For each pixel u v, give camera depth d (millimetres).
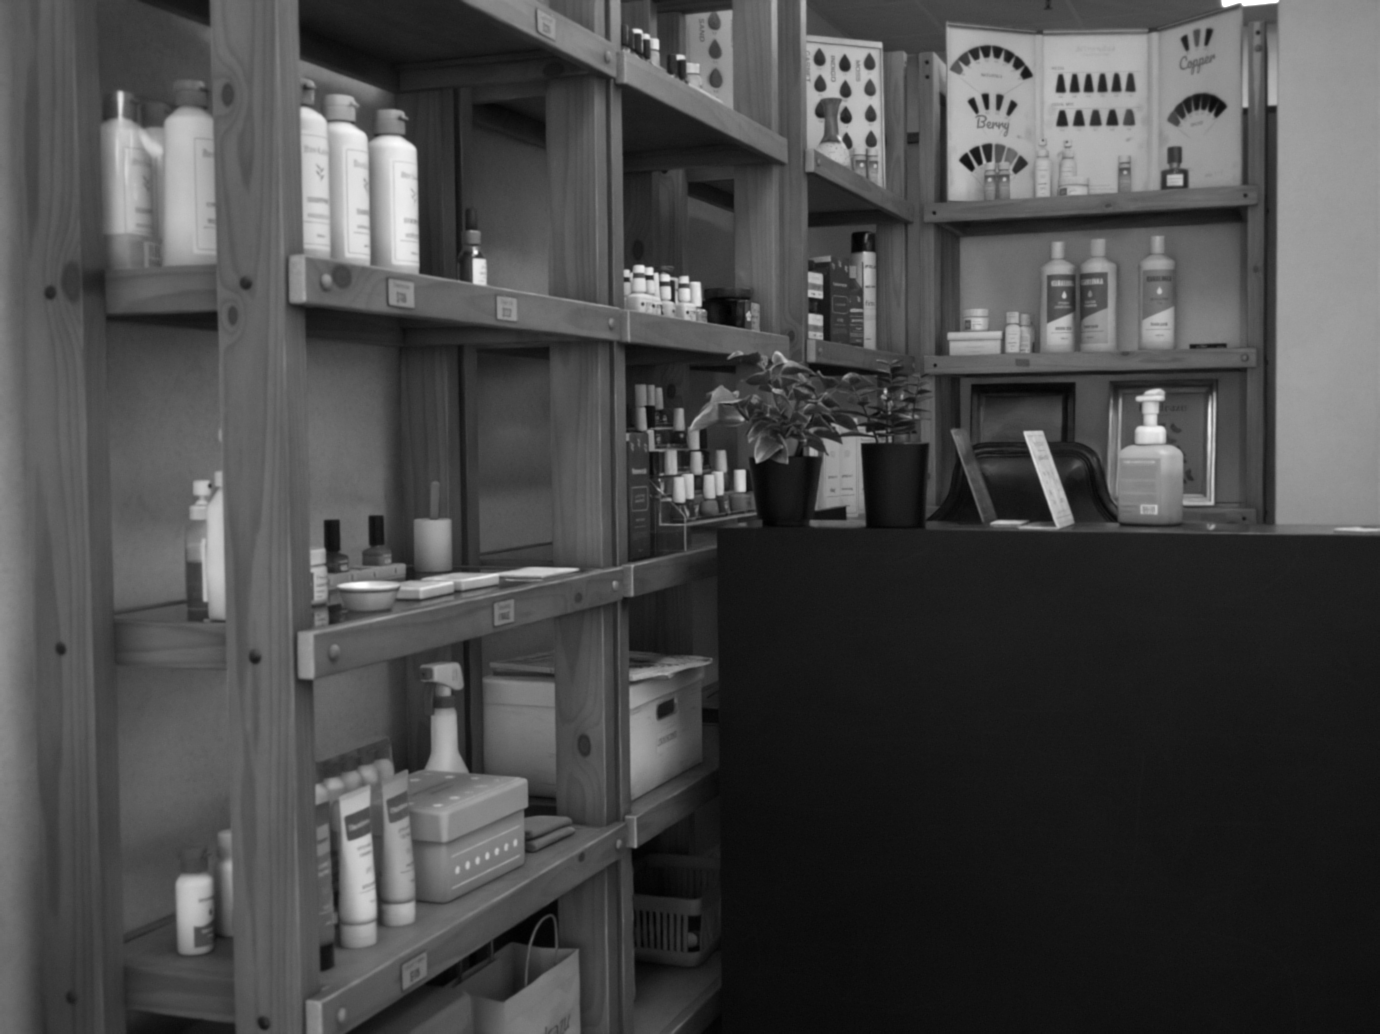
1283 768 2131
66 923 1660
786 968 2382
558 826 2179
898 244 3850
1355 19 3360
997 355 3800
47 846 1664
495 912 1905
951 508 3398
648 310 2399
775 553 2357
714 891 2794
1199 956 2179
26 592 1706
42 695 1657
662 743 2518
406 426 2333
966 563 2262
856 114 3638
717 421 2398
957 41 3857
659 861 3032
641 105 2583
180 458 1939
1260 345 3618
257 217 1541
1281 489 3454
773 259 2955
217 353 2004
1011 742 2252
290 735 1556
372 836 1928
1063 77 3937
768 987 2393
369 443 2332
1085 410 4099
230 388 1561
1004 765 2257
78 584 1634
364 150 1708
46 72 1617
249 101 1538
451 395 2320
